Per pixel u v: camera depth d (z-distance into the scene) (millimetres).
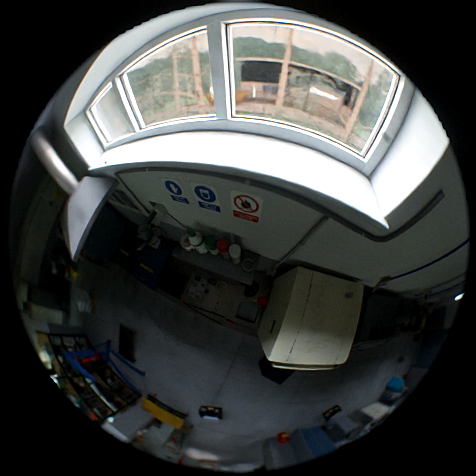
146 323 1805
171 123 411
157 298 2022
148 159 365
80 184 489
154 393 1065
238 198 457
